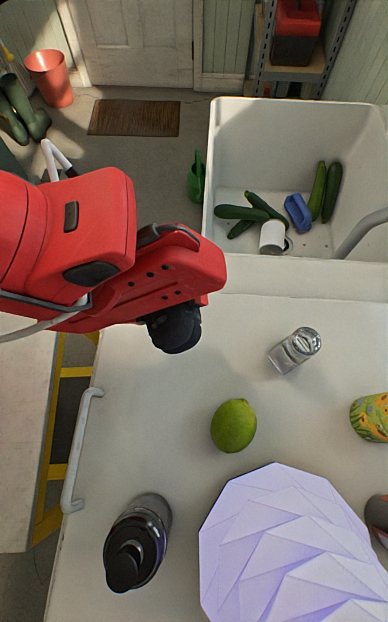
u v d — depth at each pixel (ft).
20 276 0.515
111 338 1.409
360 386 1.319
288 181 3.356
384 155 2.412
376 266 1.664
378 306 1.478
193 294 0.805
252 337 1.412
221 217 3.135
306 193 3.481
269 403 1.290
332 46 4.300
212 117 2.489
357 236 1.961
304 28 4.235
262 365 1.358
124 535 0.828
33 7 5.862
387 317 1.454
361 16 3.656
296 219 3.181
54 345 1.756
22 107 5.701
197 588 1.035
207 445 1.222
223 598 0.821
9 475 1.478
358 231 1.927
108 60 6.769
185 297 0.822
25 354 1.731
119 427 1.250
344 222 2.978
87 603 1.017
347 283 1.620
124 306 0.849
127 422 1.258
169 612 1.009
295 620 0.560
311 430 1.245
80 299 0.667
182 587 1.036
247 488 1.024
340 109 2.617
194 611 1.010
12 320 1.817
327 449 1.216
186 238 0.614
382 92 3.141
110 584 0.693
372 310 1.469
